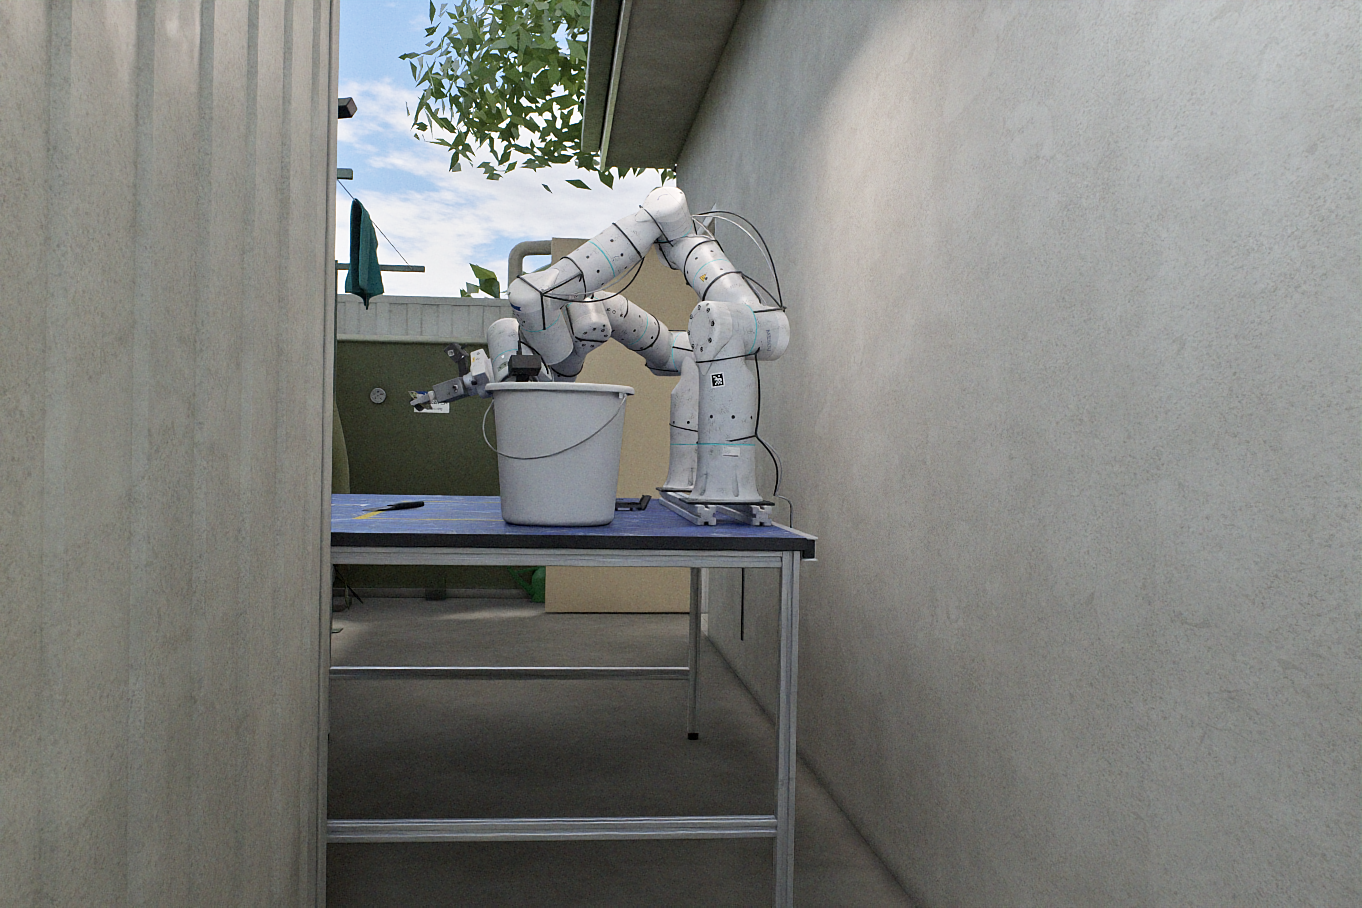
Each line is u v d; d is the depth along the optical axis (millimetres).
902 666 2485
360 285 4065
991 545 1988
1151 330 1461
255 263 1503
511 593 6952
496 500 3380
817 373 3357
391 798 3008
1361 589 1068
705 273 2714
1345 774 1085
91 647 991
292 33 1682
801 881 2483
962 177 2164
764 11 4359
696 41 5370
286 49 1672
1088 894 1603
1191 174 1372
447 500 3326
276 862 1687
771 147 4163
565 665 4872
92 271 979
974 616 2063
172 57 1168
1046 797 1746
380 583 6914
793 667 2190
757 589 4293
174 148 1180
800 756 3494
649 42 5395
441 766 3315
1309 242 1152
